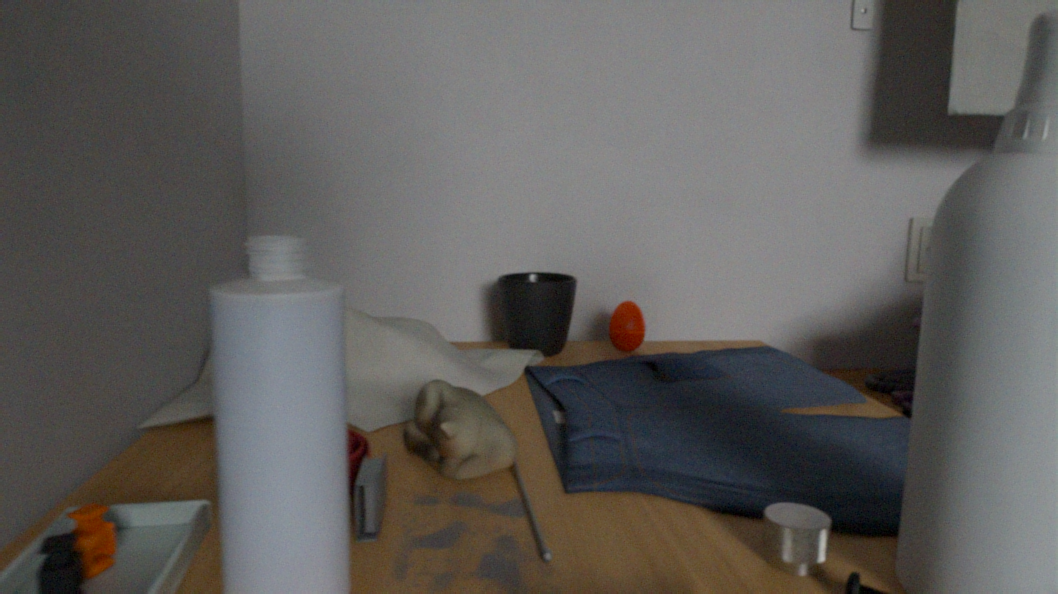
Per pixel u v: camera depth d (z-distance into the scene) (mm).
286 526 292
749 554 375
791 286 915
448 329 880
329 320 294
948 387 307
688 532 397
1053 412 280
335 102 828
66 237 449
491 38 835
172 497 429
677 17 852
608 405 596
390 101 834
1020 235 279
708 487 441
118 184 518
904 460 491
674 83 863
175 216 623
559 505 428
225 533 299
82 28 468
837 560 370
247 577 295
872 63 883
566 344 854
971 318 296
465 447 462
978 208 293
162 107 595
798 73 876
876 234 916
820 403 628
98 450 490
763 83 874
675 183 881
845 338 933
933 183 914
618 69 854
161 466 474
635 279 894
